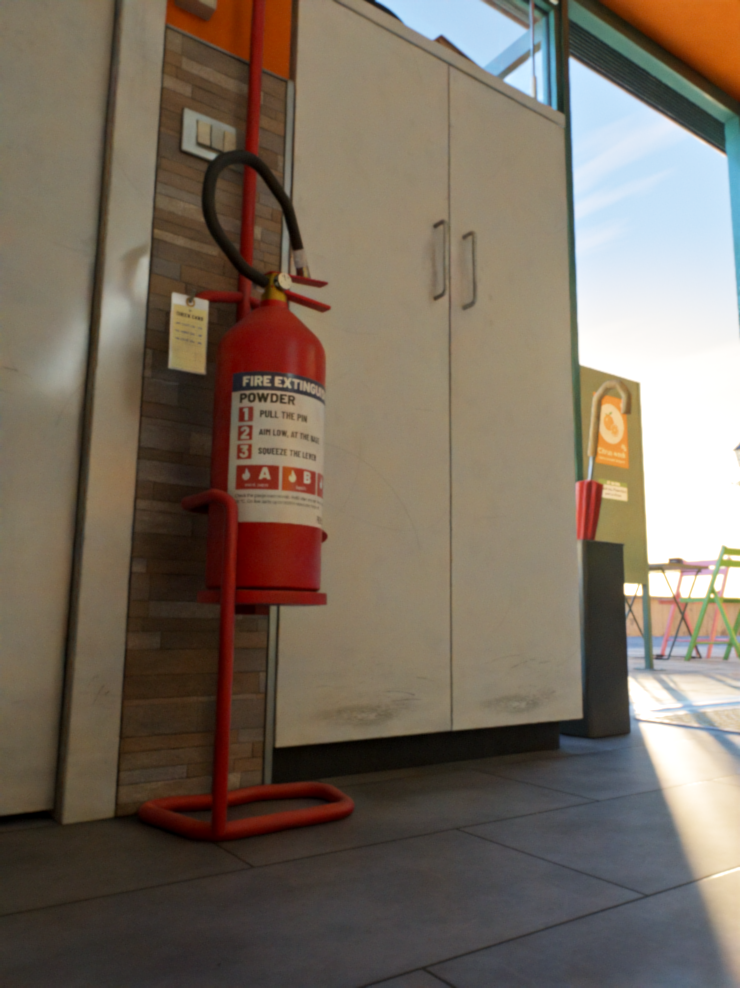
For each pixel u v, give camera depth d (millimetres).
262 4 1323
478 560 1549
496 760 1535
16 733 1038
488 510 1583
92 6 1235
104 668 1078
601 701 1864
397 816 1090
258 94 1295
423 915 727
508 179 1752
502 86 1778
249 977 598
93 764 1053
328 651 1320
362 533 1393
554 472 1716
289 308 1364
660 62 2922
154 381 1173
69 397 1136
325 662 1314
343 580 1356
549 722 1677
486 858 904
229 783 1161
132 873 835
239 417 1054
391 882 817
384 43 1580
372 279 1482
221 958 630
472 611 1522
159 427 1168
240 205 1301
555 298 1795
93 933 676
